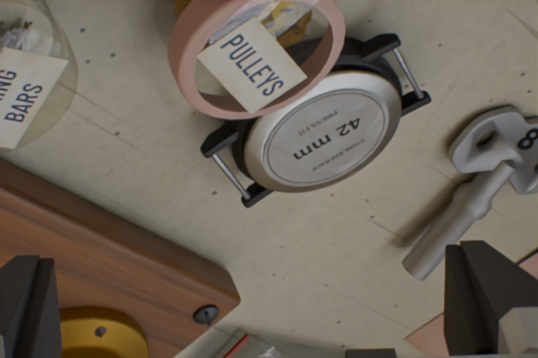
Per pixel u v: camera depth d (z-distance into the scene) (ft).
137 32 1.086
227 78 1.048
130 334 1.256
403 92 1.244
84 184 1.185
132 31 1.083
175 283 1.252
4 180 1.101
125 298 1.243
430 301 1.498
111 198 1.209
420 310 1.504
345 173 1.225
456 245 0.686
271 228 1.315
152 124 1.163
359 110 1.171
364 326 1.488
